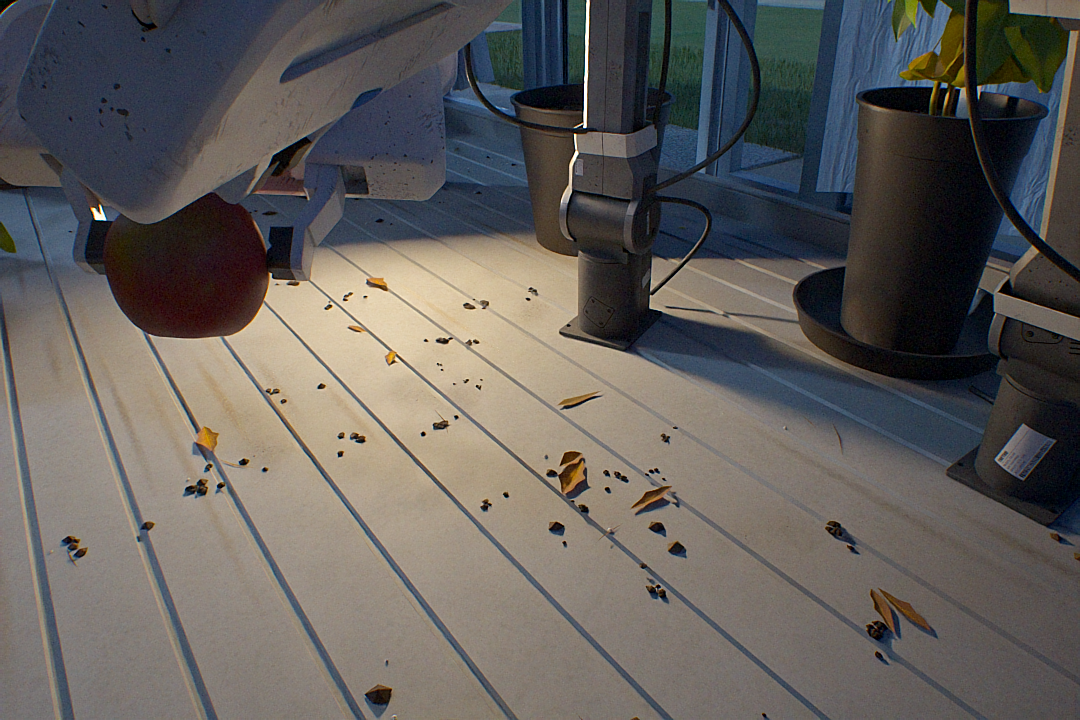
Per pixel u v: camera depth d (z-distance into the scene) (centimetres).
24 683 41.3
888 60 163.9
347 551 50.5
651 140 68.2
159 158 14.5
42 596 47.6
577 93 102.8
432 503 54.8
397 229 108.1
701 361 72.4
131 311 27.6
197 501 55.4
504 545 50.8
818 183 185.4
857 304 73.1
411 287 89.5
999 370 52.3
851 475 56.5
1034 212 145.6
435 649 43.3
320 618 45.4
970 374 68.2
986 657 41.7
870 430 61.6
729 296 85.4
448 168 137.2
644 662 42.2
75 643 43.8
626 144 66.5
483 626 44.7
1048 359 48.5
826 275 83.7
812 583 47.1
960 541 49.9
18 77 30.2
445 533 51.9
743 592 46.6
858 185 69.5
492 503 54.6
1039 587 46.1
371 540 51.9
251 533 52.7
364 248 101.5
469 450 60.4
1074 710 38.5
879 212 67.2
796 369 70.7
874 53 165.3
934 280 67.1
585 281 74.3
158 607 46.3
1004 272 80.1
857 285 72.4
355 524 53.4
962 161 60.9
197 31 13.1
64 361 75.1
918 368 67.4
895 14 60.4
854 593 46.2
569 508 54.5
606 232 70.7
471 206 116.8
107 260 27.4
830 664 41.7
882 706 39.2
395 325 80.6
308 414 65.6
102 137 14.5
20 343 78.9
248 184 24.1
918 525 51.5
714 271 92.0
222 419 65.1
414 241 103.5
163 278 26.6
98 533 52.4
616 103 65.7
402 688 41.0
